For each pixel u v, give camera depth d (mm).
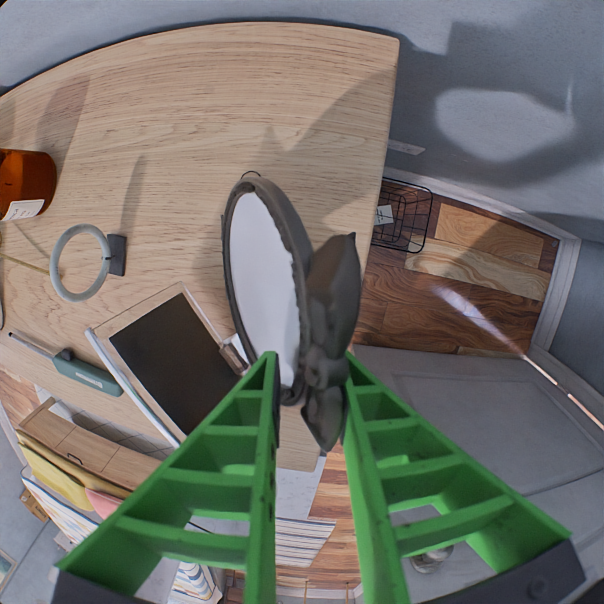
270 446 63
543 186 500
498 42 143
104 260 226
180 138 210
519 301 1096
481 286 1088
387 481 50
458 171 673
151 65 183
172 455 53
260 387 90
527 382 965
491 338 1161
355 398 73
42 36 118
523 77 177
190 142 211
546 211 714
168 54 180
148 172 220
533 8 77
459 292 1103
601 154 222
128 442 1524
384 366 1022
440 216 1013
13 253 251
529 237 1001
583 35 68
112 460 1238
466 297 1108
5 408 1698
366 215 225
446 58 207
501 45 145
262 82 192
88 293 212
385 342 1191
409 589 273
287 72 188
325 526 1686
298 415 292
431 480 53
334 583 2202
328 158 212
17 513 1486
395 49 174
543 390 896
